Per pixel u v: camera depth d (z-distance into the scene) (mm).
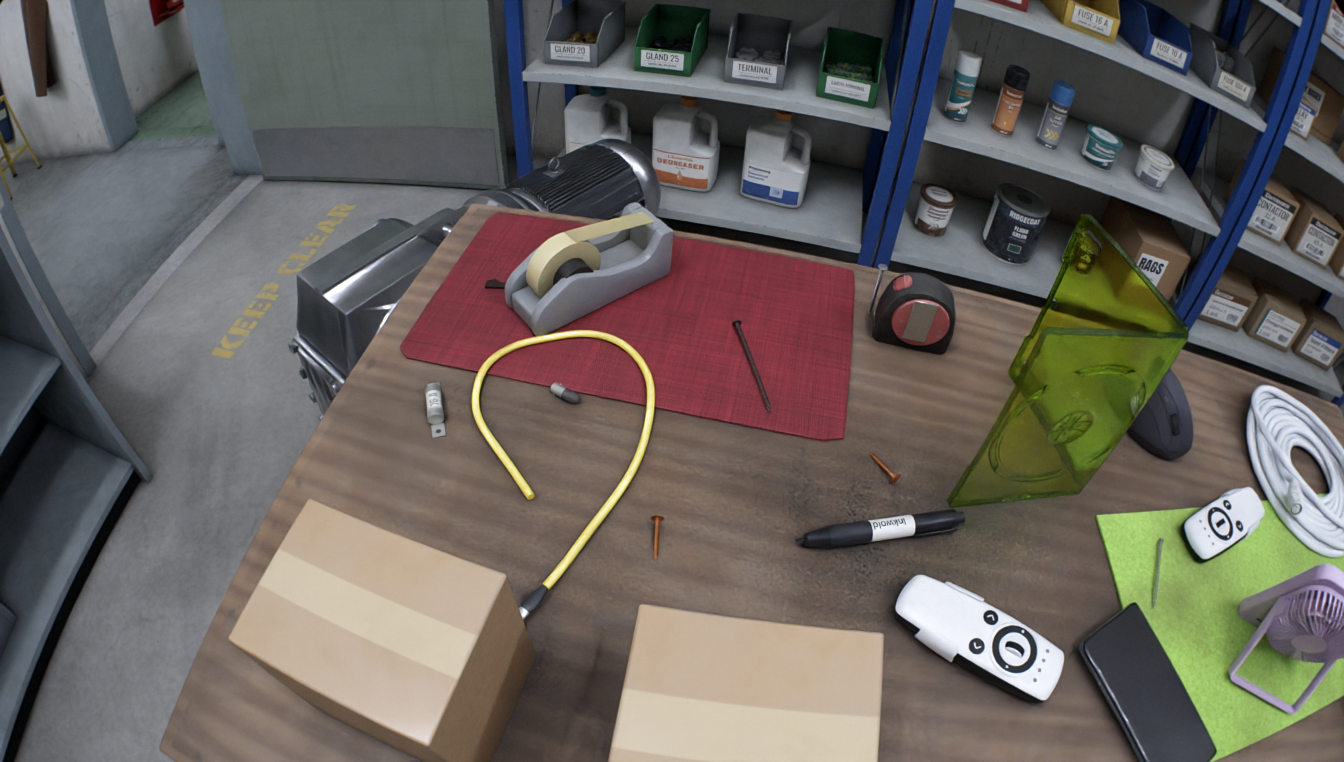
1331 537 466
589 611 455
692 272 682
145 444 1523
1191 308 1695
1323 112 1225
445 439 543
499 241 707
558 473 527
